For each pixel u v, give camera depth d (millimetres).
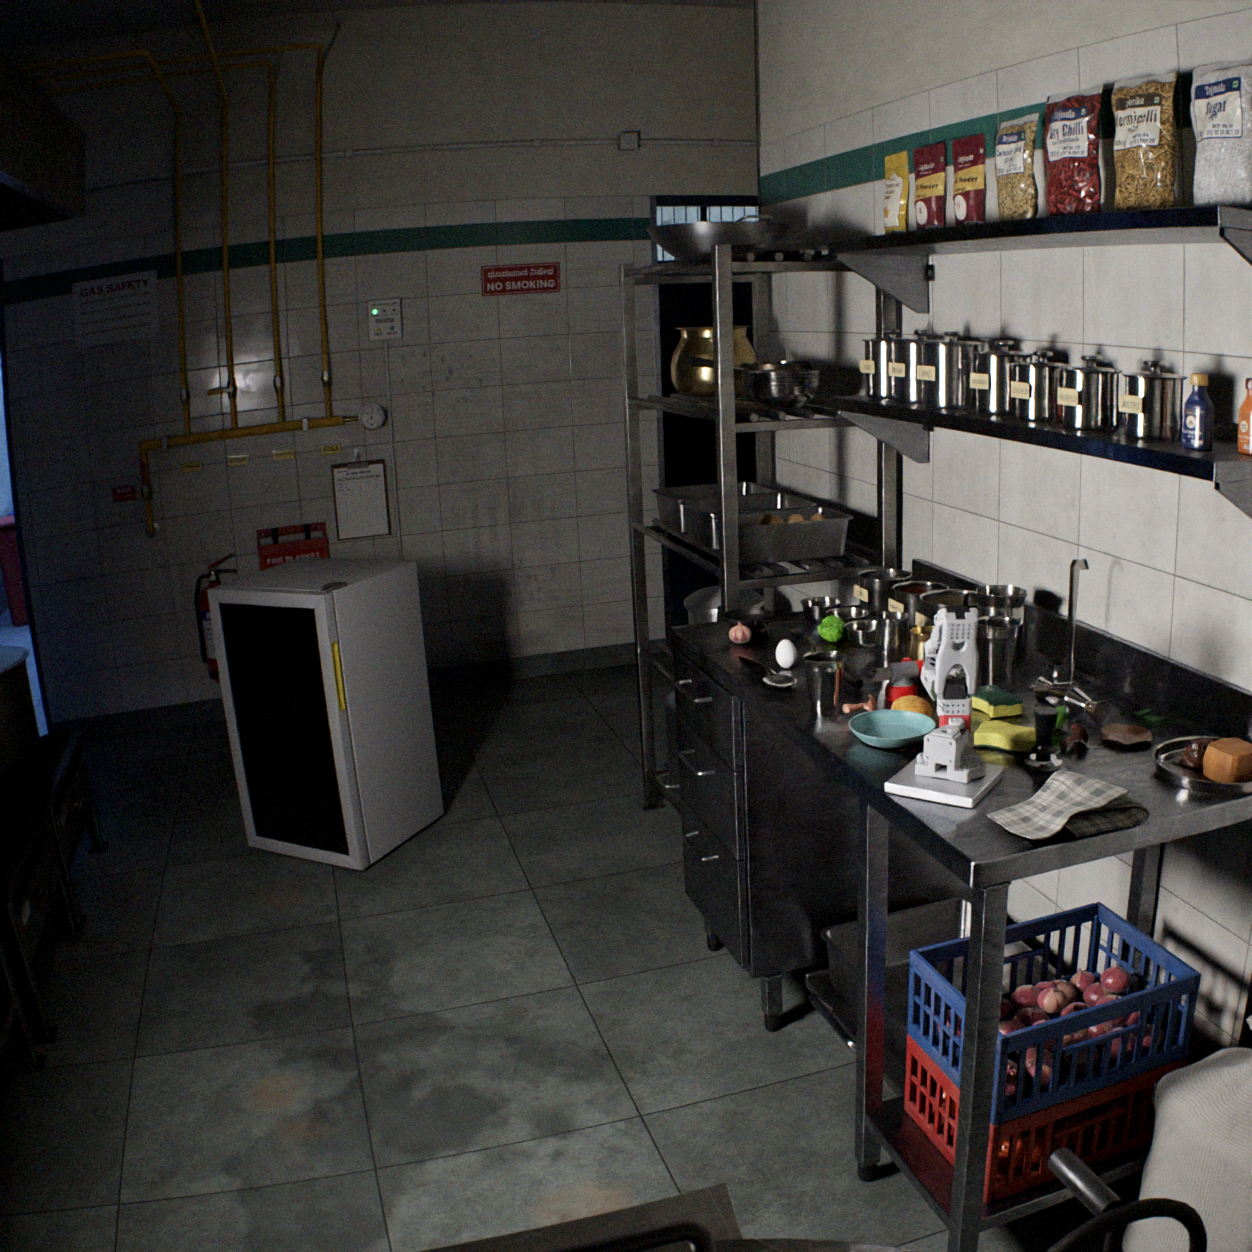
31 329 4029
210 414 4453
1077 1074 1896
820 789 2538
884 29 2699
